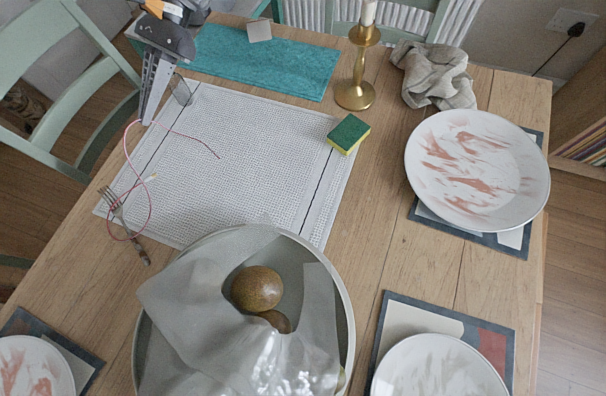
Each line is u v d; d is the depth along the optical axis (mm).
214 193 565
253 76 675
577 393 1016
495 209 506
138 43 953
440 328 447
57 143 1598
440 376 417
